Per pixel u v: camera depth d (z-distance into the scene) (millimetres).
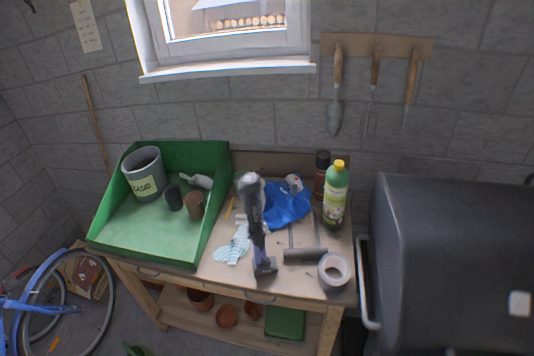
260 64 902
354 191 1132
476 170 911
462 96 773
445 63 732
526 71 664
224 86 983
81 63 1051
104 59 1017
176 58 1080
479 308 453
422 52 718
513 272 448
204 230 872
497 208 568
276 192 1038
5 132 1350
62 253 1152
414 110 855
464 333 450
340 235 872
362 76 837
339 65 787
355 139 984
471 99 768
